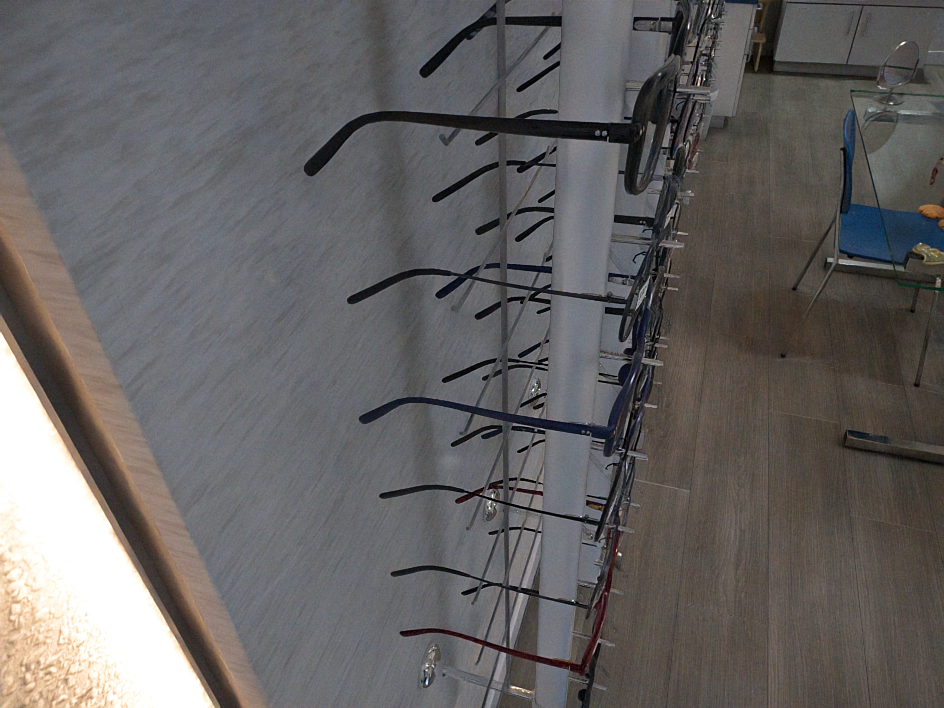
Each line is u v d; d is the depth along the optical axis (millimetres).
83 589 370
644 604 1934
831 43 5078
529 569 1924
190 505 298
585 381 410
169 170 253
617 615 1911
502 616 1681
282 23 303
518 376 922
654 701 1730
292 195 333
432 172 502
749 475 2276
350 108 373
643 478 2283
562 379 413
